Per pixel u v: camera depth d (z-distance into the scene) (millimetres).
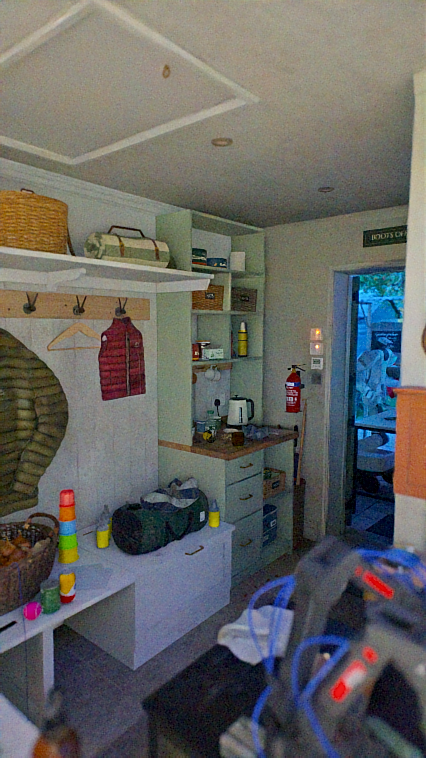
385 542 3782
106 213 2797
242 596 3019
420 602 1120
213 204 3113
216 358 3213
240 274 3357
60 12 1238
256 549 3212
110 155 2239
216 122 1880
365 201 3057
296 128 1939
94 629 2568
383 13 1250
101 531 2557
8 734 886
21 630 1897
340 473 3850
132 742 1984
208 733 1148
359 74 1538
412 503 1646
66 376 2669
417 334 1590
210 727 1164
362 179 2605
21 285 2437
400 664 785
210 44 1373
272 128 1937
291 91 1640
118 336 2807
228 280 3238
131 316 2956
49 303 2533
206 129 1945
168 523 2516
